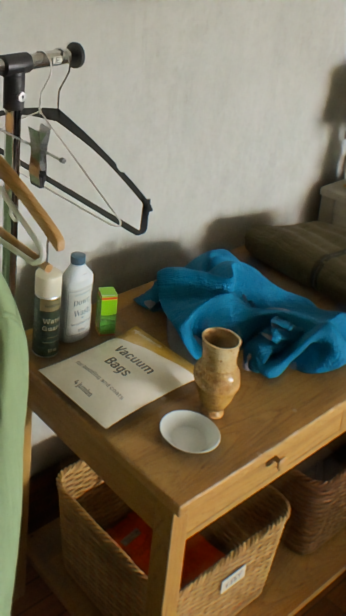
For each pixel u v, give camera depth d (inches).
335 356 60.41
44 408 64.15
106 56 66.30
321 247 75.62
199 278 67.11
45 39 61.76
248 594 68.33
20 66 41.93
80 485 72.35
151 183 74.62
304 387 61.24
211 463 53.04
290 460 59.89
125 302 72.75
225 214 83.48
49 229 36.35
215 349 54.96
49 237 36.45
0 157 39.88
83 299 65.40
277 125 84.63
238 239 86.35
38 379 61.55
